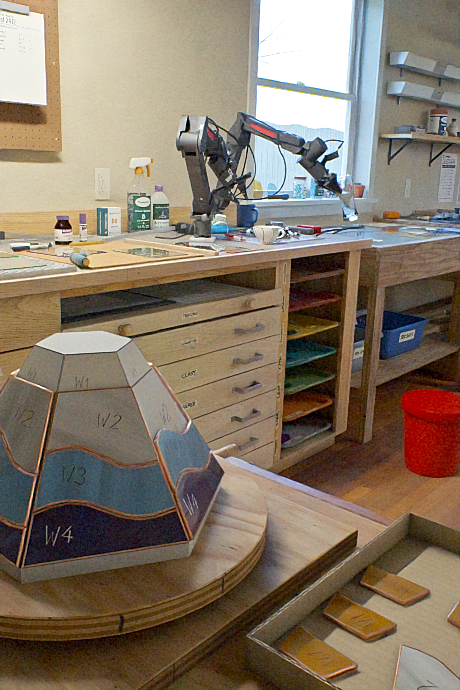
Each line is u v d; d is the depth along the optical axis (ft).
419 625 1.692
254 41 9.890
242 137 8.856
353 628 1.655
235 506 1.963
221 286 7.984
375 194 13.413
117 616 1.490
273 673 1.489
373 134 12.843
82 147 8.067
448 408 8.702
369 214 13.385
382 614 1.728
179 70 8.977
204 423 7.174
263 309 7.605
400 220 13.142
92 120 8.101
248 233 8.564
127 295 7.143
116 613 1.488
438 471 8.863
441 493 8.487
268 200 10.999
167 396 1.933
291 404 9.242
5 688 1.383
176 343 6.617
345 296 8.999
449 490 8.573
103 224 8.114
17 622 1.467
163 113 8.911
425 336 14.038
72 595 1.539
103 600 1.526
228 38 9.545
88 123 8.067
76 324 5.943
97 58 7.989
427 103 14.314
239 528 1.846
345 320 9.090
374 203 13.450
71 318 6.050
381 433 10.334
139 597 1.541
